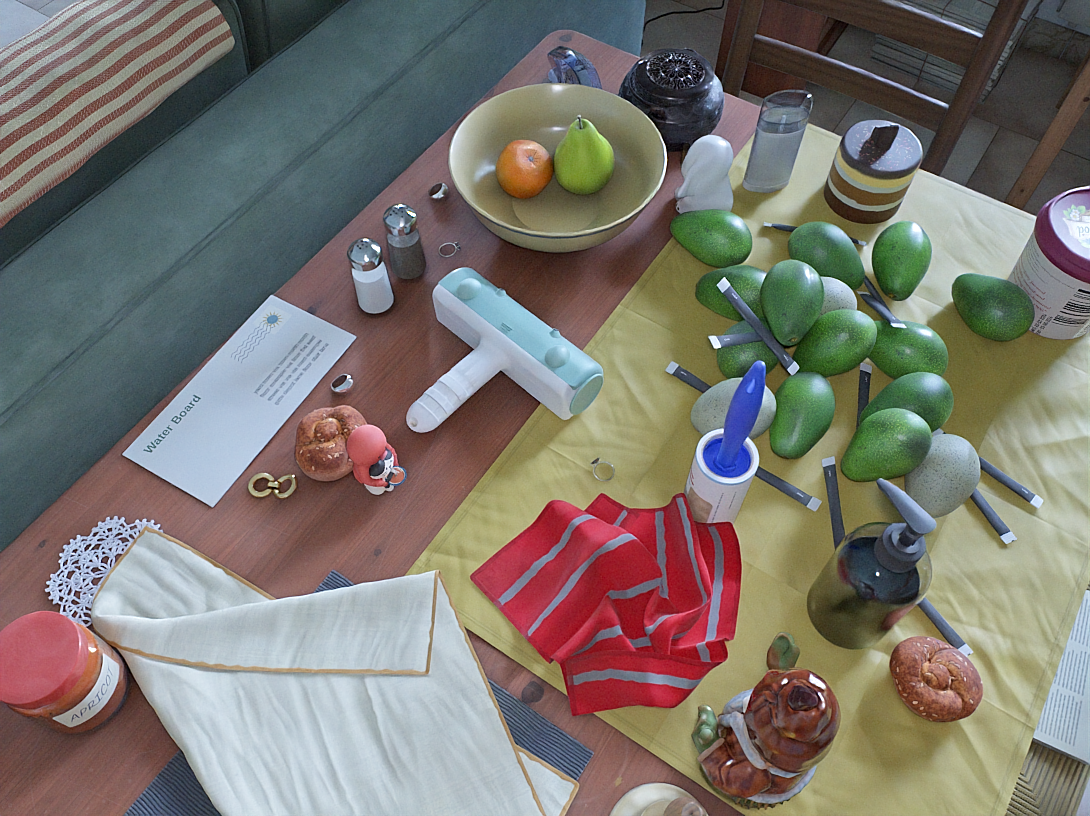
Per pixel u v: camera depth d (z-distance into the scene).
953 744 0.704
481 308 0.865
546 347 0.839
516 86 1.123
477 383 0.843
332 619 0.750
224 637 0.742
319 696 0.720
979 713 0.716
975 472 0.775
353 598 0.756
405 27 1.115
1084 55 2.273
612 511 0.805
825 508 0.812
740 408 0.654
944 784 0.688
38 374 0.853
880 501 0.816
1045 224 0.846
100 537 0.799
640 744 0.704
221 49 1.047
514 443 0.849
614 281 0.956
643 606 0.754
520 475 0.830
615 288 0.950
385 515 0.811
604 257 0.973
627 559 0.753
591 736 0.709
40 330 0.865
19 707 0.639
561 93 1.016
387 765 0.692
